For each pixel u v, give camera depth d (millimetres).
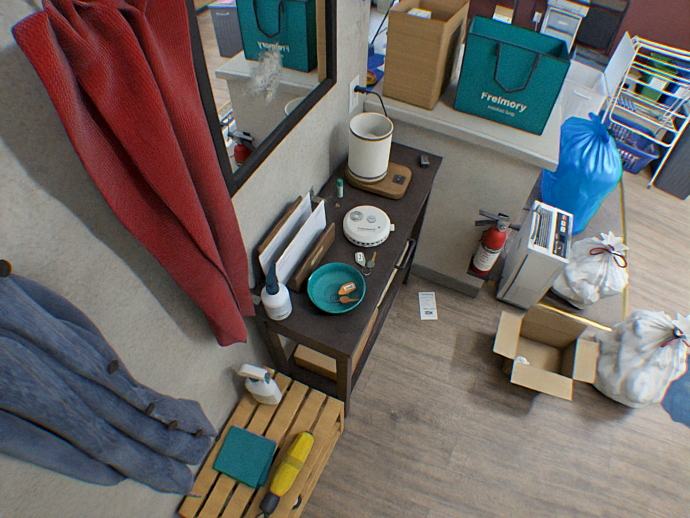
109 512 651
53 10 222
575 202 1999
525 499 1359
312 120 995
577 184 1923
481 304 1901
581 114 2393
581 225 2104
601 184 1840
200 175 514
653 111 2252
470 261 1661
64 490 514
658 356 1325
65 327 333
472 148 1285
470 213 1521
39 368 284
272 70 709
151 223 474
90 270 480
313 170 1129
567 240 1560
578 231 2131
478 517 1329
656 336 1353
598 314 1866
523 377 1512
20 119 306
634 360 1393
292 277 1021
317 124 1034
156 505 846
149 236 482
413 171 1274
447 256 1786
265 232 984
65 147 373
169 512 931
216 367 974
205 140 486
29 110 312
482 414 1587
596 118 1831
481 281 1816
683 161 2205
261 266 1033
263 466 1042
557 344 1727
